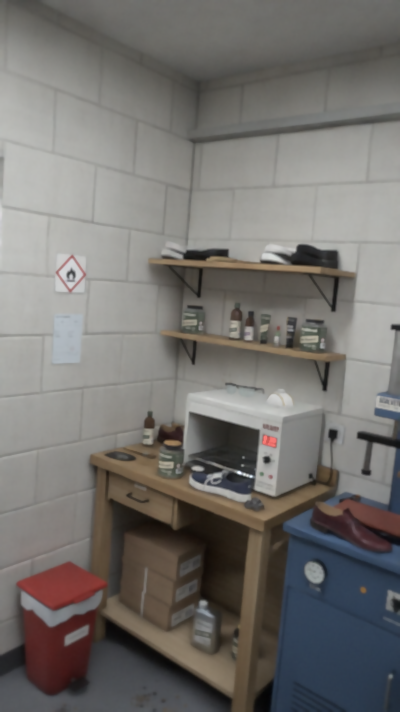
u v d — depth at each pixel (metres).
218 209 2.814
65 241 2.380
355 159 2.360
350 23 2.108
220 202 2.805
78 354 2.510
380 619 1.856
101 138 2.446
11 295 2.223
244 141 2.701
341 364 2.436
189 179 2.899
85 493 2.660
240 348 2.765
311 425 2.387
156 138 2.688
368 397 2.367
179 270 2.938
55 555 2.574
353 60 2.347
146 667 2.567
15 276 2.224
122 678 2.484
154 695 2.396
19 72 2.118
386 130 2.274
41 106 2.207
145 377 2.857
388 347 2.305
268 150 2.620
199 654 2.435
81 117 2.353
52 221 2.318
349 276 2.338
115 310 2.644
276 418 2.215
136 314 2.749
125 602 2.753
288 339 2.475
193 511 2.432
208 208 2.853
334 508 2.034
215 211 2.826
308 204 2.503
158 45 2.450
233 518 2.116
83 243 2.451
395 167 2.257
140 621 2.635
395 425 2.007
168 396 3.009
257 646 2.162
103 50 2.392
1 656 2.420
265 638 2.584
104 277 2.565
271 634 2.618
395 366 1.971
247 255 2.717
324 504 2.046
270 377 2.664
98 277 2.539
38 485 2.449
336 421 2.462
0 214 2.150
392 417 1.957
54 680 2.329
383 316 2.313
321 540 1.957
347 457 2.436
